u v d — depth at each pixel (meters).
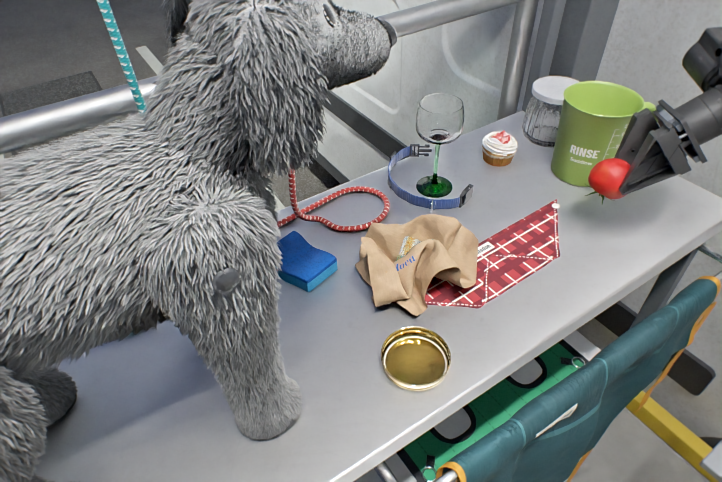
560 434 0.713
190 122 0.385
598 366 0.681
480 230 0.830
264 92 0.347
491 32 1.446
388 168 0.928
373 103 2.150
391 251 0.765
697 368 1.269
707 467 0.600
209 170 0.400
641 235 0.807
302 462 0.558
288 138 0.379
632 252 0.780
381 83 2.048
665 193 0.884
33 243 0.349
